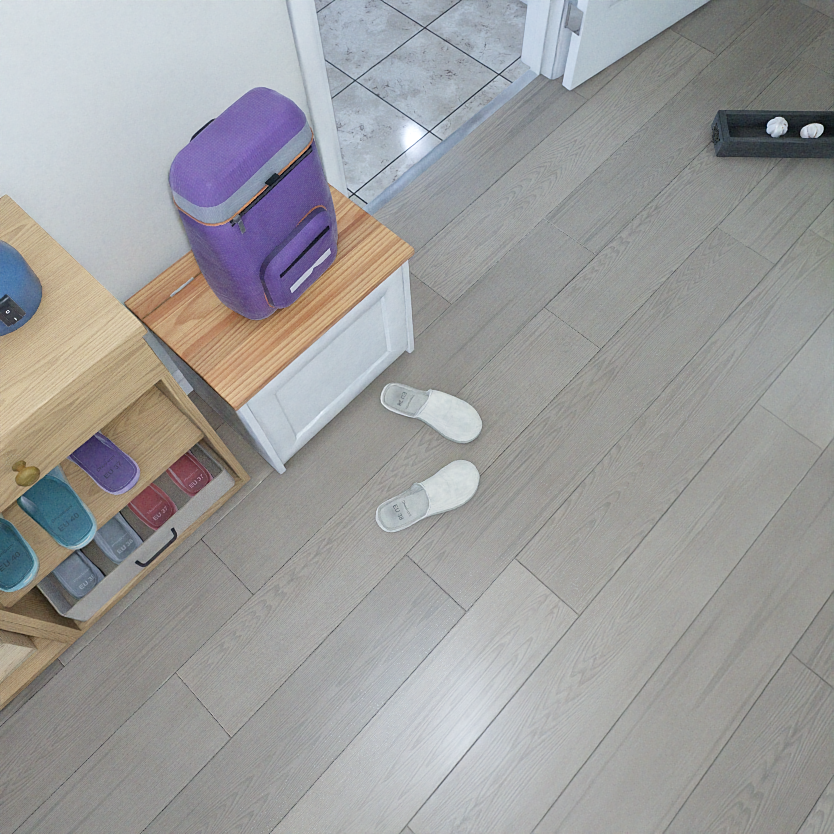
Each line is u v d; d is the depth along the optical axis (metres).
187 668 1.567
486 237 2.023
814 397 1.793
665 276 1.953
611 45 2.196
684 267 1.963
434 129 2.195
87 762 1.495
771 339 1.864
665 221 2.029
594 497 1.702
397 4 2.432
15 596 1.278
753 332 1.874
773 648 1.552
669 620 1.582
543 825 1.427
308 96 1.481
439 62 2.313
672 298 1.923
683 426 1.771
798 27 2.336
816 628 1.567
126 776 1.483
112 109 1.170
